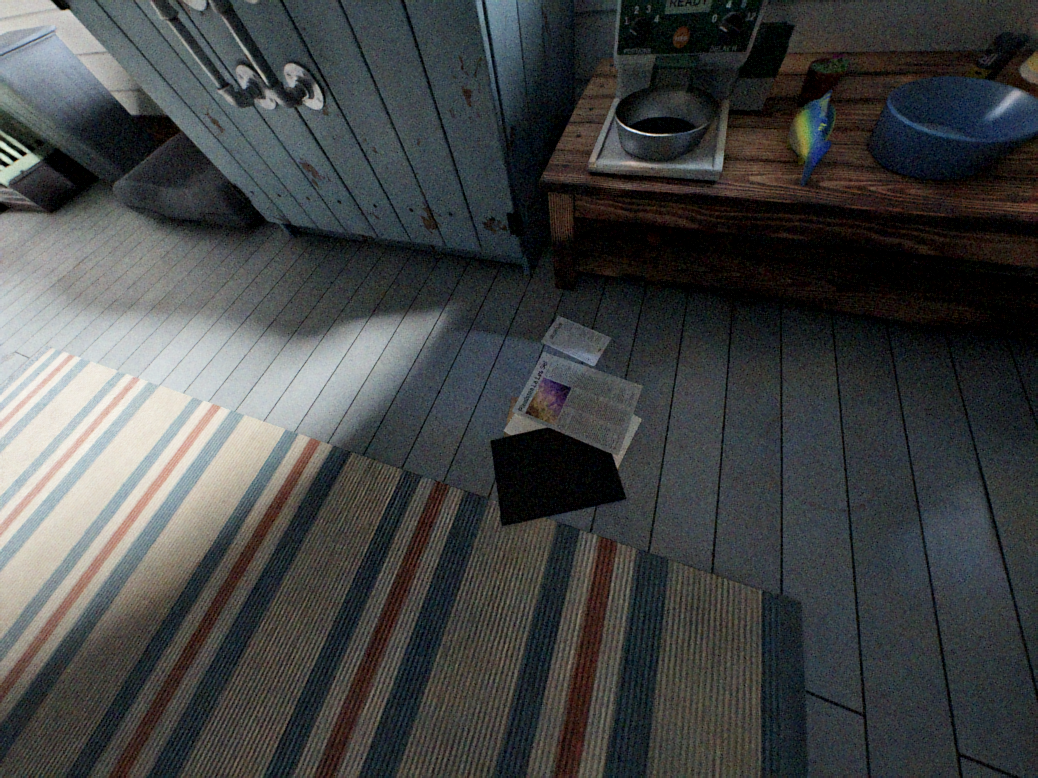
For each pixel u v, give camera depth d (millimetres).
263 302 881
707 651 424
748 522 490
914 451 504
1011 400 518
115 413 760
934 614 413
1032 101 379
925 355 572
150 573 571
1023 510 450
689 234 696
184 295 945
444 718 428
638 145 475
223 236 1066
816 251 629
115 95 1306
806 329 627
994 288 542
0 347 952
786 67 589
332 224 843
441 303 789
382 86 495
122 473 678
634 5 436
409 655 466
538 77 575
